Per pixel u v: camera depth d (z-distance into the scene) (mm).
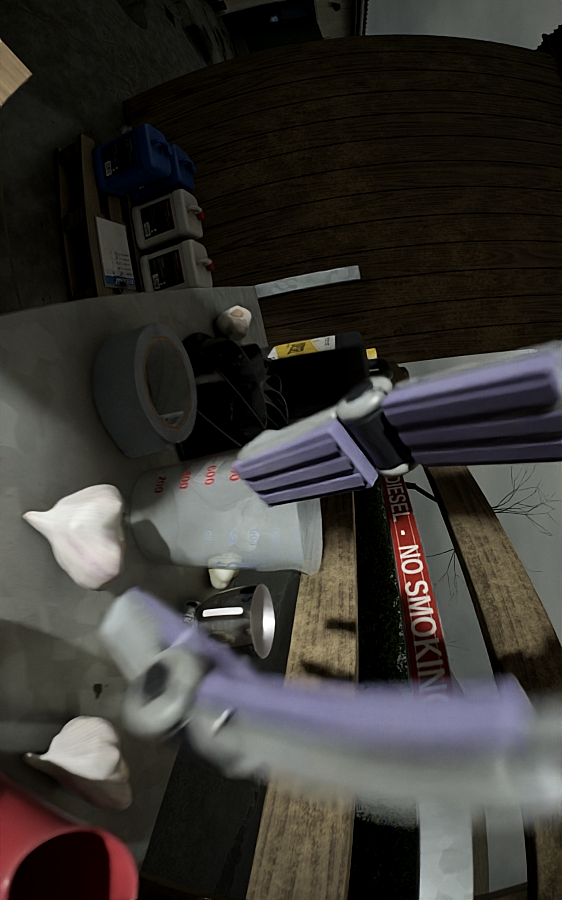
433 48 997
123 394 261
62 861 63
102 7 733
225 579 404
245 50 4620
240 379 426
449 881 98
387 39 1013
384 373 646
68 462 230
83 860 67
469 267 1583
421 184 1430
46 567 192
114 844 73
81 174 943
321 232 1611
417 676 281
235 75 1216
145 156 978
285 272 1719
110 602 247
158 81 1663
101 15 773
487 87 1069
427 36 955
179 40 1917
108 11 806
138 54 1311
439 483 723
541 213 1369
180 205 1268
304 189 1518
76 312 247
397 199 1485
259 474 85
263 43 4493
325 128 1351
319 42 1073
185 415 338
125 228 1258
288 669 409
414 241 1572
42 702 152
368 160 1410
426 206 1479
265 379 501
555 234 1405
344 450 67
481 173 1342
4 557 161
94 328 270
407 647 315
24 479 187
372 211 1531
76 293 1134
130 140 946
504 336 1709
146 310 358
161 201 1267
